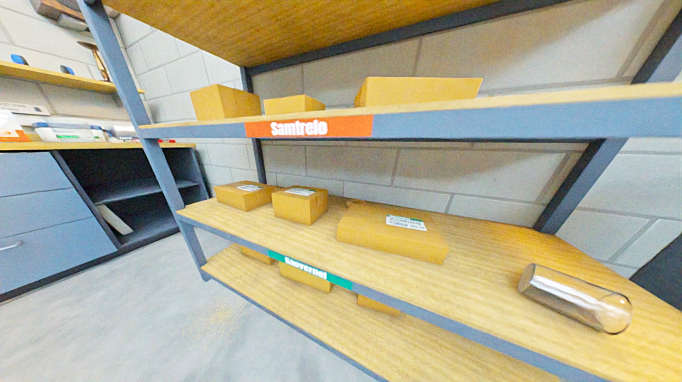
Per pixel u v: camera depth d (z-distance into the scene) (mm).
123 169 1261
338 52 582
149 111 1334
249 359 514
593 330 238
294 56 654
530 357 223
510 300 282
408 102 307
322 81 658
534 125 144
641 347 218
